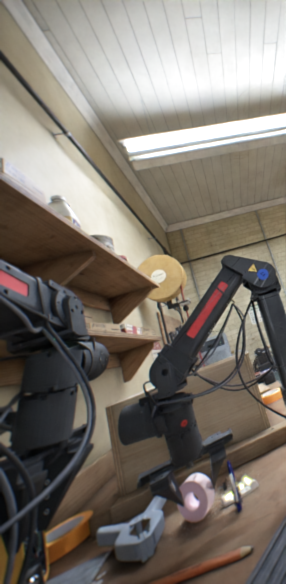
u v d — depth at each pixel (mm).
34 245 772
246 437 717
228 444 706
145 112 2144
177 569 389
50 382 318
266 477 552
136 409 452
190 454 465
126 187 2514
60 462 334
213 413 723
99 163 1969
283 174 3701
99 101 1942
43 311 313
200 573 363
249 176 3462
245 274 530
